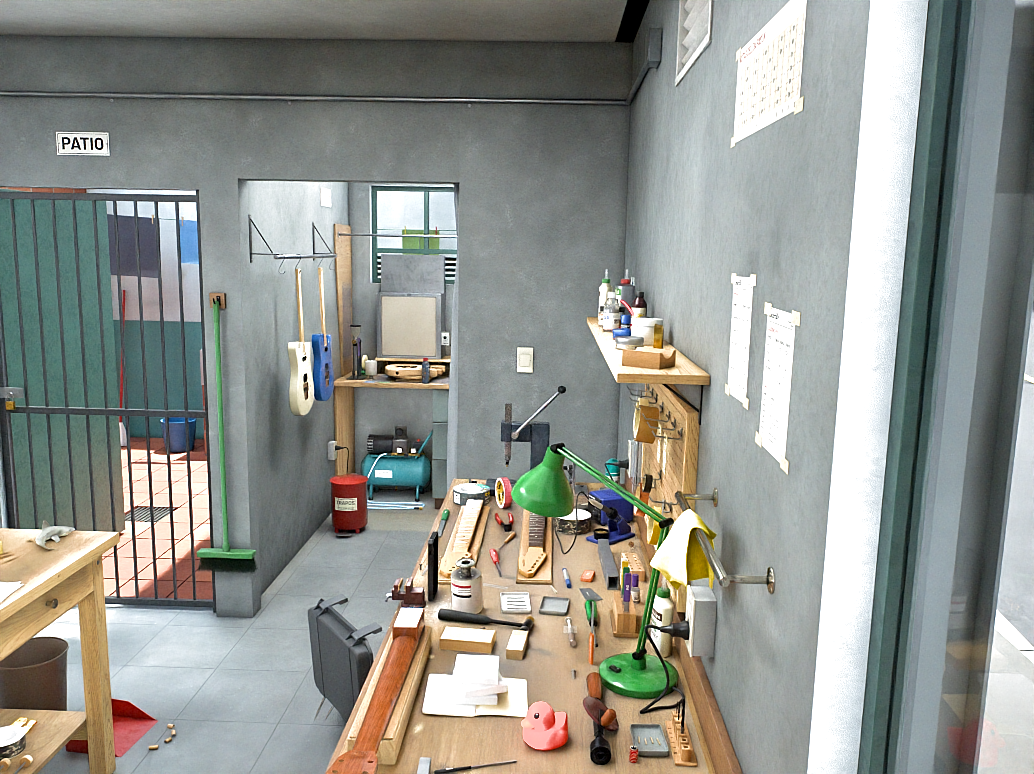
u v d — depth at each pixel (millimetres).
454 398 4058
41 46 3735
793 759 1089
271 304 4449
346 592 4468
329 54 3697
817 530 1016
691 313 1964
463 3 3116
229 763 2972
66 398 4050
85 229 4783
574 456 1871
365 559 4947
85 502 4854
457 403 4058
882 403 956
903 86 900
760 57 1358
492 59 3676
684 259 2088
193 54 3718
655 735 1592
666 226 2434
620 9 3153
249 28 3535
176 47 3715
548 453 1885
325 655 3063
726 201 1599
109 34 3684
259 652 3789
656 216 2675
